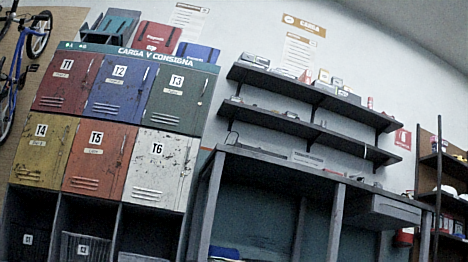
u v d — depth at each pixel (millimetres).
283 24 2621
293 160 2634
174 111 1782
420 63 3266
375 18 3004
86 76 1558
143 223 2188
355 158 2863
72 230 1974
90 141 1593
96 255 2055
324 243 2729
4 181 1753
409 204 2326
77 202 1785
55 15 1801
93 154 1604
